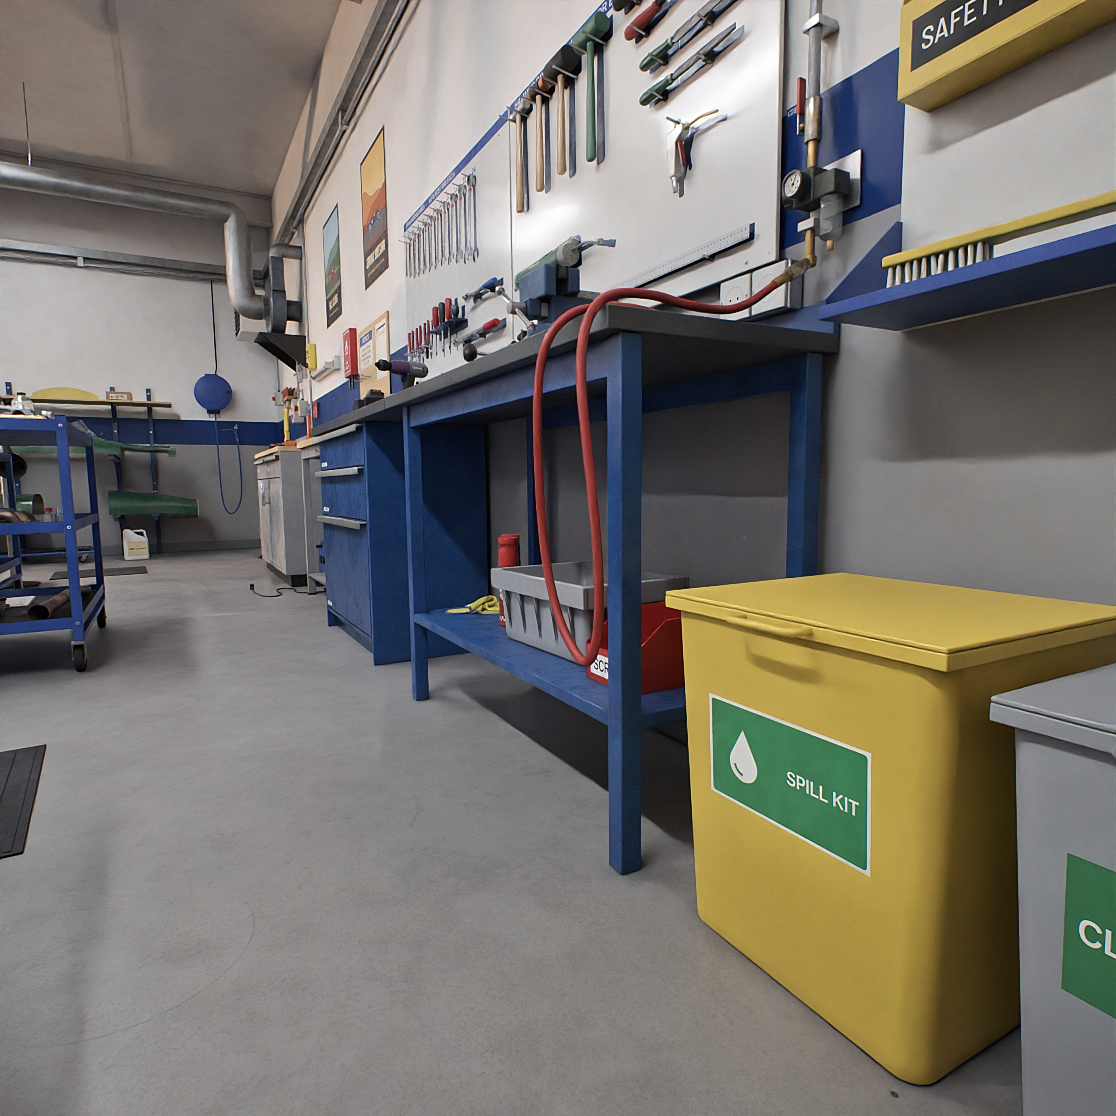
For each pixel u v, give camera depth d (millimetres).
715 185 1463
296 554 4473
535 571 1751
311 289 5432
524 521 2420
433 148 2961
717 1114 706
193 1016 846
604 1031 815
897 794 704
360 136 3942
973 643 655
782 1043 794
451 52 2728
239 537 7338
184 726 1881
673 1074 754
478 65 2519
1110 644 795
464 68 2629
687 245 1551
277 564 4797
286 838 1273
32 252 6279
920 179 1092
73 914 1053
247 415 7273
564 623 1114
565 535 2175
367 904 1068
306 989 889
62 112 5295
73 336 6509
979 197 1016
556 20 2035
